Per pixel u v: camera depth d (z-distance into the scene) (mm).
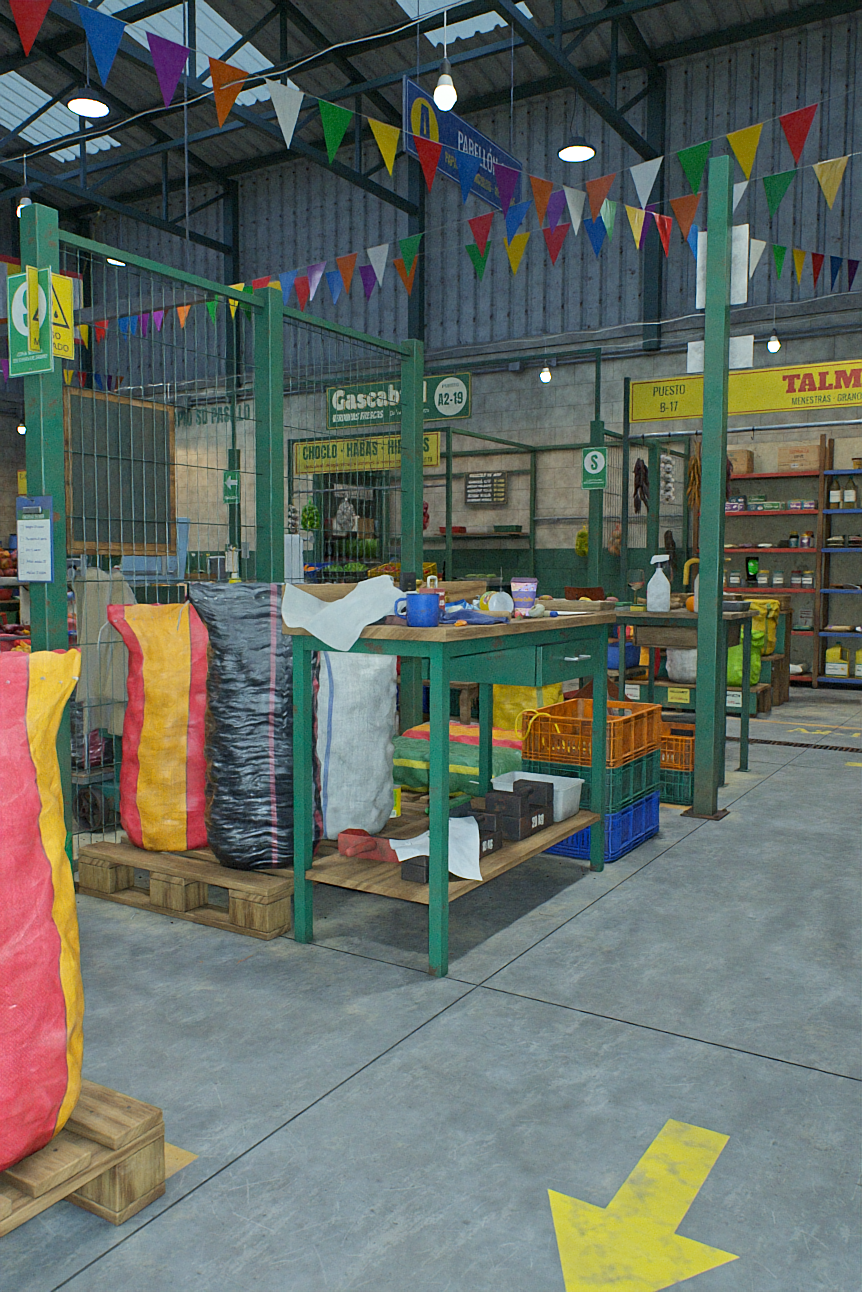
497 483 10407
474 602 3304
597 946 2712
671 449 9501
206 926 2852
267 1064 2062
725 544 8894
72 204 13212
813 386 6842
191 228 12593
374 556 13974
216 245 11799
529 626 2791
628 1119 1861
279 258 11903
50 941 1471
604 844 3483
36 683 1572
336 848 3206
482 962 2599
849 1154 1753
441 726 2453
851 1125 1844
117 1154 1544
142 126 10835
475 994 2404
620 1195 1634
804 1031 2218
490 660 2995
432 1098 1933
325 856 3040
